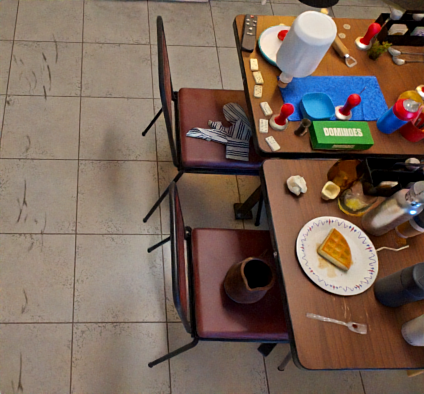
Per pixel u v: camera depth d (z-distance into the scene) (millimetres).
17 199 2007
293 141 1332
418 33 1503
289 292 1117
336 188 1232
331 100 1349
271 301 1392
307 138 1340
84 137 2182
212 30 2572
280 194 1246
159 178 2100
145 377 1695
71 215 1987
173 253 1039
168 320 1799
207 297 1387
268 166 1286
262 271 1324
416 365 1053
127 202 2032
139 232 1967
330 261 1158
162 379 1695
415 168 1217
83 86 2328
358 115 1387
